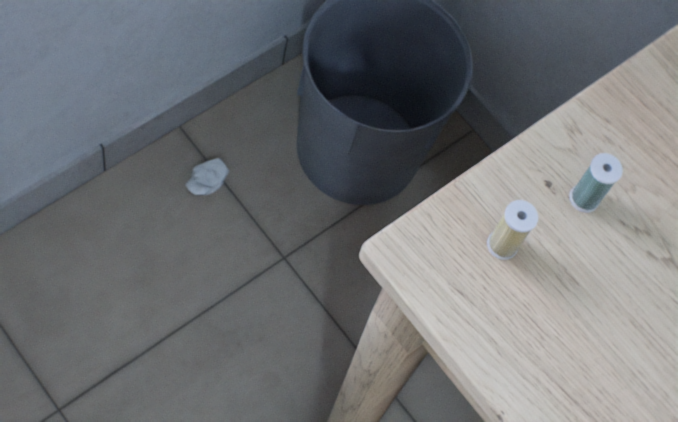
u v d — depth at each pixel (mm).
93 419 1617
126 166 1791
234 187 1802
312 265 1765
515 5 1650
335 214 1807
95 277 1707
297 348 1705
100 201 1760
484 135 1890
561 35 1602
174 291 1715
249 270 1747
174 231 1756
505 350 936
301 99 1707
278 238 1776
